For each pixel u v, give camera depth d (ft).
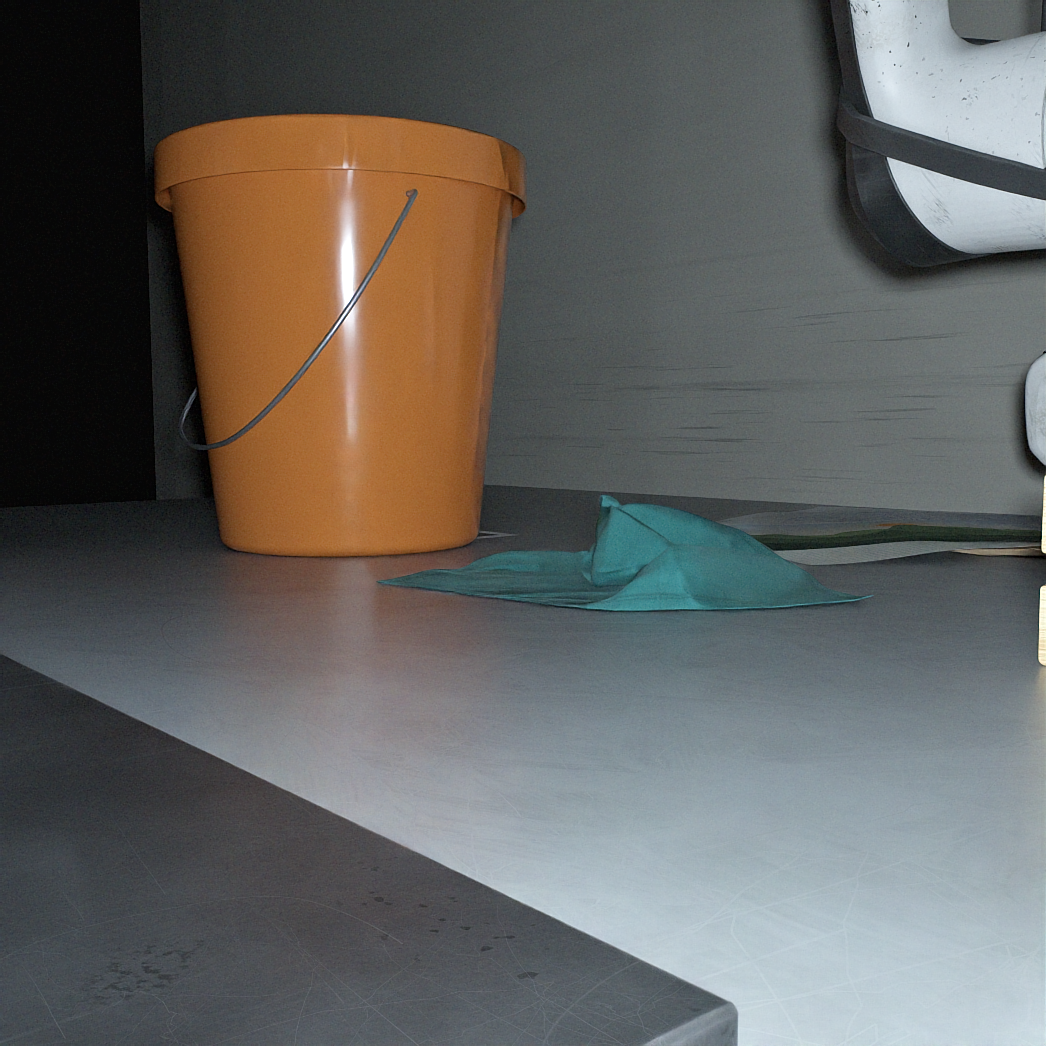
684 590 1.828
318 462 2.495
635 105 4.964
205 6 8.071
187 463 8.775
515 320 5.673
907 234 1.852
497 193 2.608
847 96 1.819
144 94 8.975
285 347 2.454
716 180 4.646
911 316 4.015
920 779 0.956
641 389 5.040
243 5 7.640
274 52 7.358
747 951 0.648
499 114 5.671
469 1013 0.410
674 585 1.830
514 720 1.152
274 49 7.356
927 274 3.958
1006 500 3.790
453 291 2.533
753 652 1.482
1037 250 3.661
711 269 4.694
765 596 1.889
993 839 0.818
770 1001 0.592
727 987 0.607
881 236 1.881
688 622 1.705
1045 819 0.859
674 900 0.718
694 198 4.741
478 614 1.787
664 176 4.860
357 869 0.542
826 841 0.816
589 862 0.780
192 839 0.582
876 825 0.848
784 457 4.470
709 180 4.674
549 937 0.470
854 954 0.644
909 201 1.810
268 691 1.282
